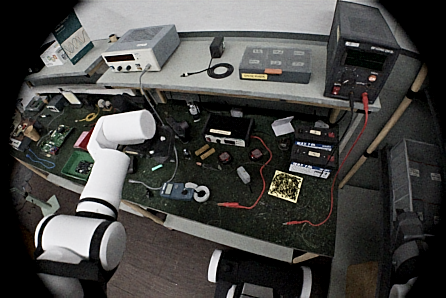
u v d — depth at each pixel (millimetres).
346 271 994
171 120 860
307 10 542
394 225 416
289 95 498
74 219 281
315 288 1119
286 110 926
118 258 296
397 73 602
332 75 414
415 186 726
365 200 1183
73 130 1051
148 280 1263
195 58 651
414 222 371
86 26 785
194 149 855
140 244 1403
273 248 1100
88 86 1071
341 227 1122
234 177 756
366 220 1119
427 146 694
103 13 713
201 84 567
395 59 329
